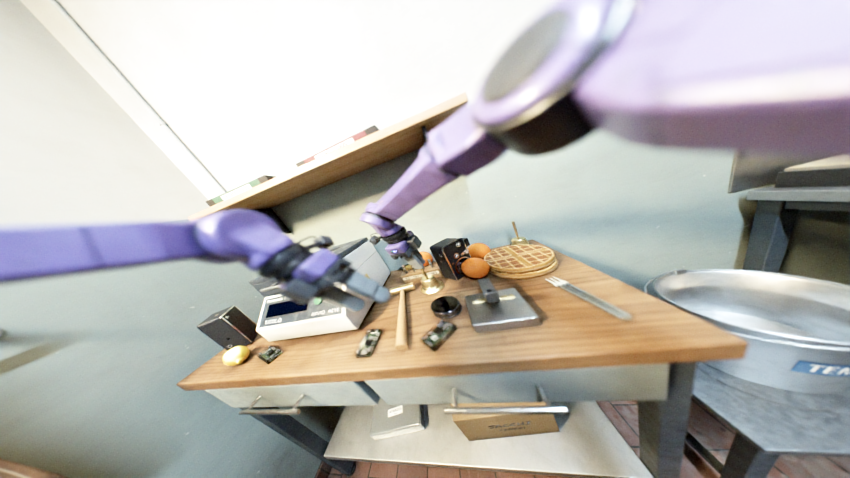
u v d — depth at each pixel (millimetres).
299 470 671
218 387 437
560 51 100
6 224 396
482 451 537
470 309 360
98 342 433
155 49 546
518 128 134
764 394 369
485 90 137
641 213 580
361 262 570
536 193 593
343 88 531
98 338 435
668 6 79
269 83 548
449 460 540
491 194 611
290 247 230
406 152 569
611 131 118
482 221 657
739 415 354
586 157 532
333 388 374
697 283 490
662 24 79
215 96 583
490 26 439
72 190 484
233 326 522
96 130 564
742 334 332
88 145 538
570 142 149
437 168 223
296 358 415
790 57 57
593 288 340
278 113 582
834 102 54
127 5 508
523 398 305
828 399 340
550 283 391
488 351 284
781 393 363
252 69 538
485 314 334
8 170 420
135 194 583
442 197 636
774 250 525
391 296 561
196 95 588
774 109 62
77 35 555
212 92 579
